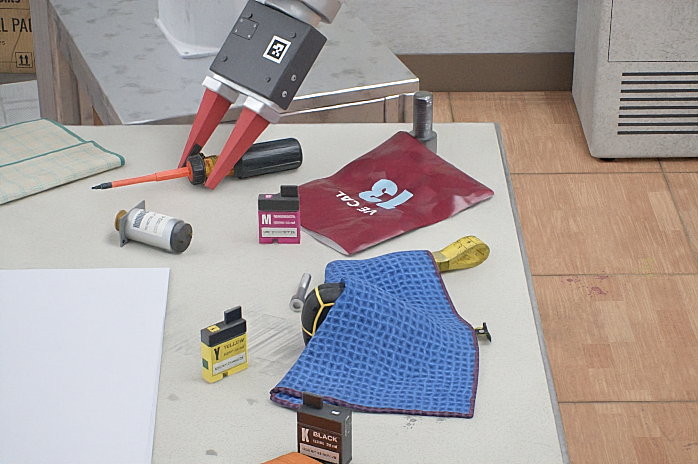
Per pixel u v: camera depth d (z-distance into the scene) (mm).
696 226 3323
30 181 1714
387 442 1354
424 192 1694
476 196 1691
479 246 1582
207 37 2014
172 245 1601
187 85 1945
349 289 1426
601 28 3405
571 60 3825
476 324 1503
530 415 1385
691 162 3557
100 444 1346
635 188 3459
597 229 3314
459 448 1347
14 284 1555
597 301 3086
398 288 1527
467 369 1437
